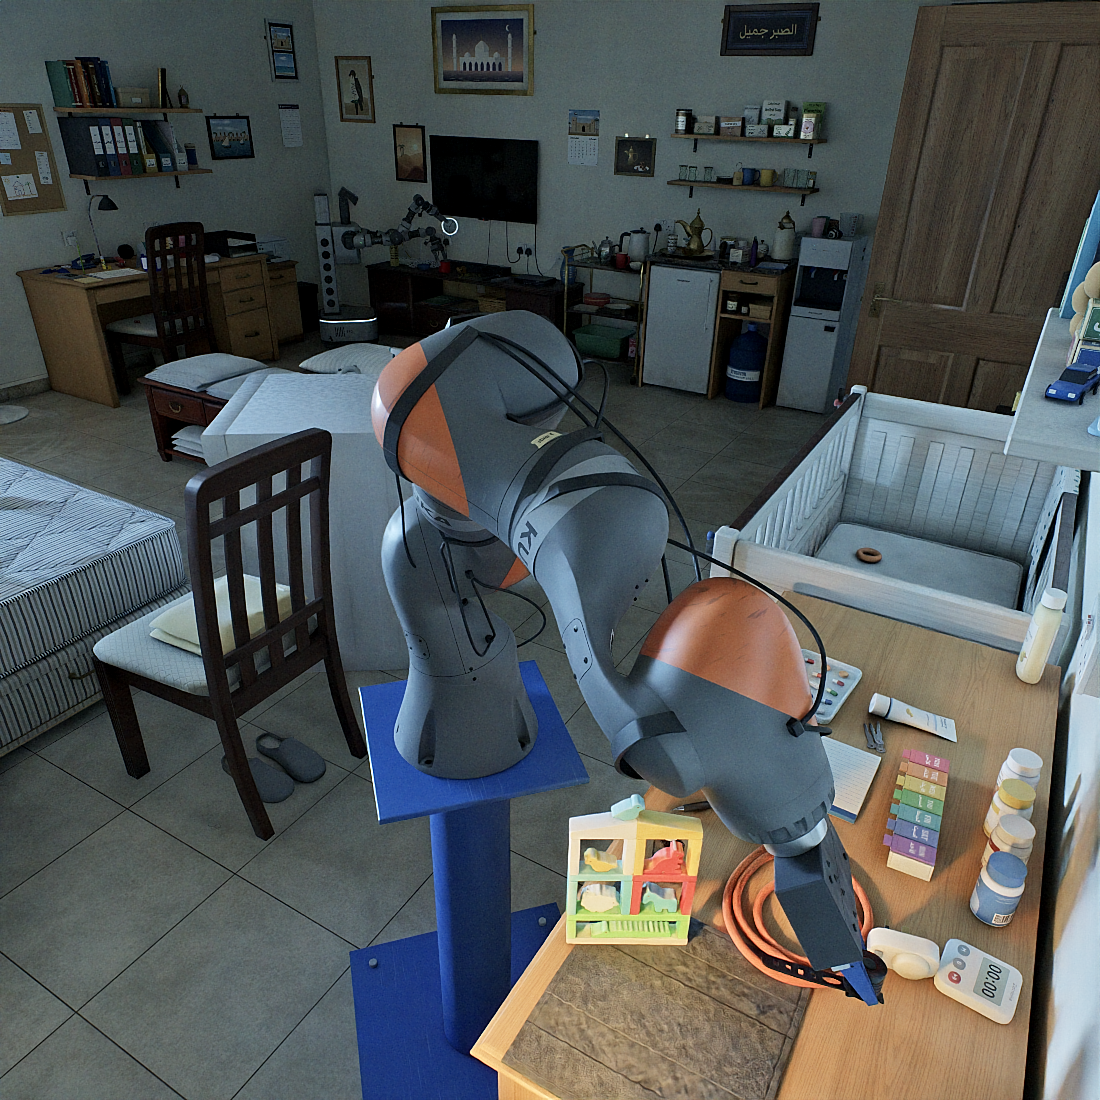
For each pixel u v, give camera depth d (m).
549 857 2.224
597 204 6.032
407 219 6.109
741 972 0.949
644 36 5.419
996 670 1.475
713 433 5.091
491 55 5.972
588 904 0.947
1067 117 3.155
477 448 0.753
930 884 1.067
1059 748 1.388
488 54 5.981
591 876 0.919
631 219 5.950
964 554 2.741
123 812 2.333
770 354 5.346
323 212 6.134
